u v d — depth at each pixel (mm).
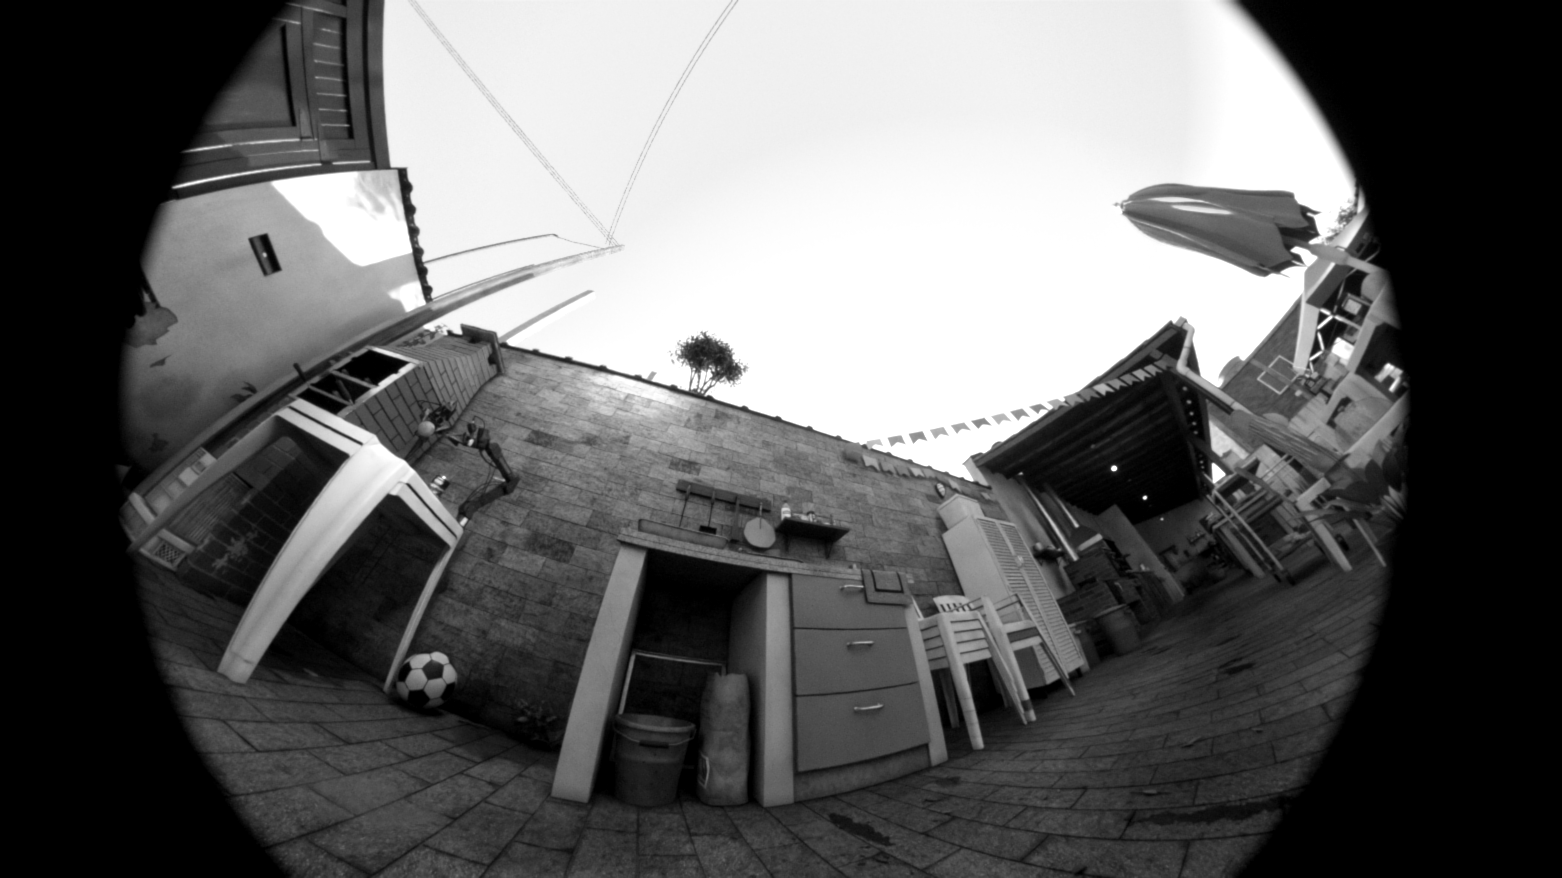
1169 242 743
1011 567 1874
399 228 1221
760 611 1020
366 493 481
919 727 744
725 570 1152
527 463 1546
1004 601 1660
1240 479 736
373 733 242
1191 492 4200
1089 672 1284
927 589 1967
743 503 1968
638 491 1750
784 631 927
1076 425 2950
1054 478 4367
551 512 1413
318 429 415
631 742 545
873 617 1054
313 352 877
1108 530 4880
